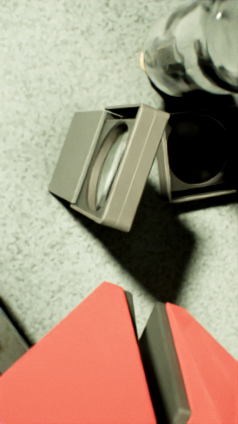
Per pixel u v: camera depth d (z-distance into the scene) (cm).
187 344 8.9
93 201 23.8
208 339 9.5
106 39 29.4
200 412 7.4
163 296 32.3
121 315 9.0
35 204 29.4
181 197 31.0
